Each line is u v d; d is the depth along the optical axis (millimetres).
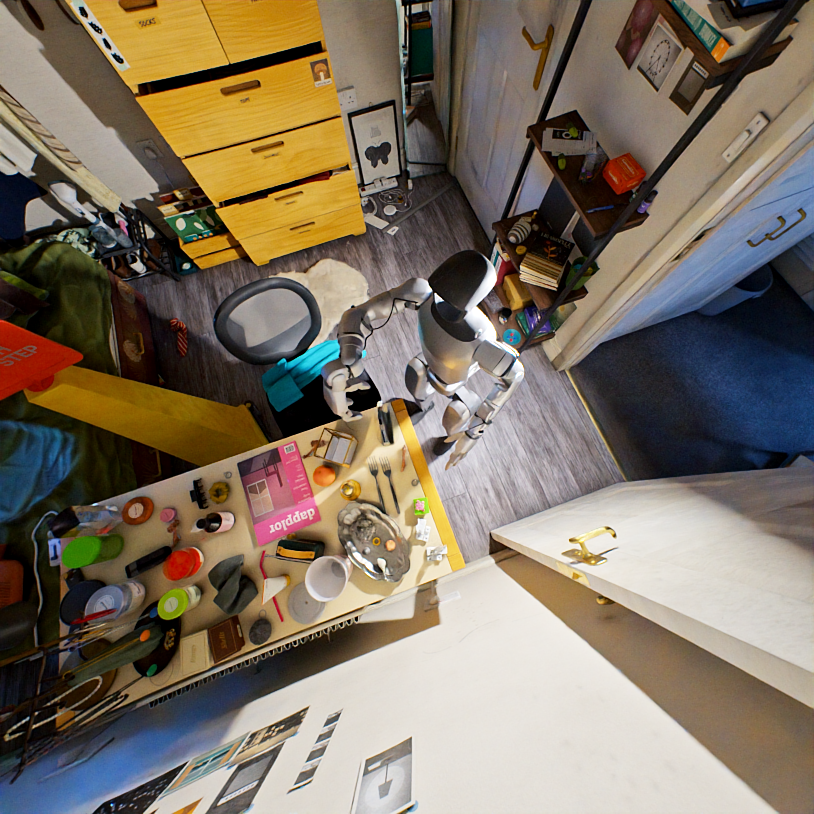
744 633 378
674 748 424
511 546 1333
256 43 1328
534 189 1609
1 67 1541
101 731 1274
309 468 1111
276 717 861
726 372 1937
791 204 1154
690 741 426
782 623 377
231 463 1125
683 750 419
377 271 2223
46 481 1343
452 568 1008
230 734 876
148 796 763
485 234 2280
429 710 650
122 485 1473
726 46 687
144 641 928
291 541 976
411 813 463
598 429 1866
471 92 1876
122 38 1230
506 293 1879
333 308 2093
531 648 731
